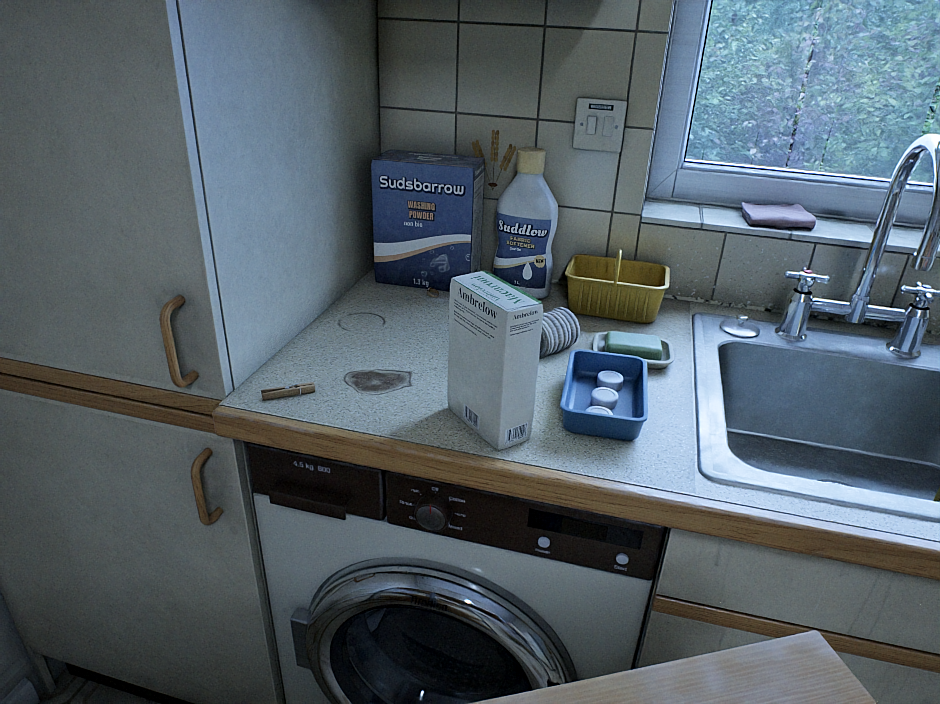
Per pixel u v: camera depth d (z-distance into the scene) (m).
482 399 0.840
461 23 1.169
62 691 1.505
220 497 1.030
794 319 1.128
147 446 1.022
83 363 0.978
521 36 1.153
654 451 0.853
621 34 1.112
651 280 1.252
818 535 0.738
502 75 1.191
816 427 1.163
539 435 0.876
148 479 1.057
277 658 1.222
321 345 1.073
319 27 1.015
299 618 1.104
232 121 0.845
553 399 0.955
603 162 1.212
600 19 1.110
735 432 1.201
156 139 0.778
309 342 1.081
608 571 0.913
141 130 0.778
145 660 1.309
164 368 0.939
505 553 0.952
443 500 0.926
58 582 1.266
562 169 1.237
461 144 1.265
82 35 0.743
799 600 0.834
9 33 0.766
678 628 0.907
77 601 1.278
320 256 1.141
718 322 1.199
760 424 1.187
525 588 0.972
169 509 1.077
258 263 0.957
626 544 0.882
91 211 0.850
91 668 1.383
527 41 1.155
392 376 0.995
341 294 1.248
